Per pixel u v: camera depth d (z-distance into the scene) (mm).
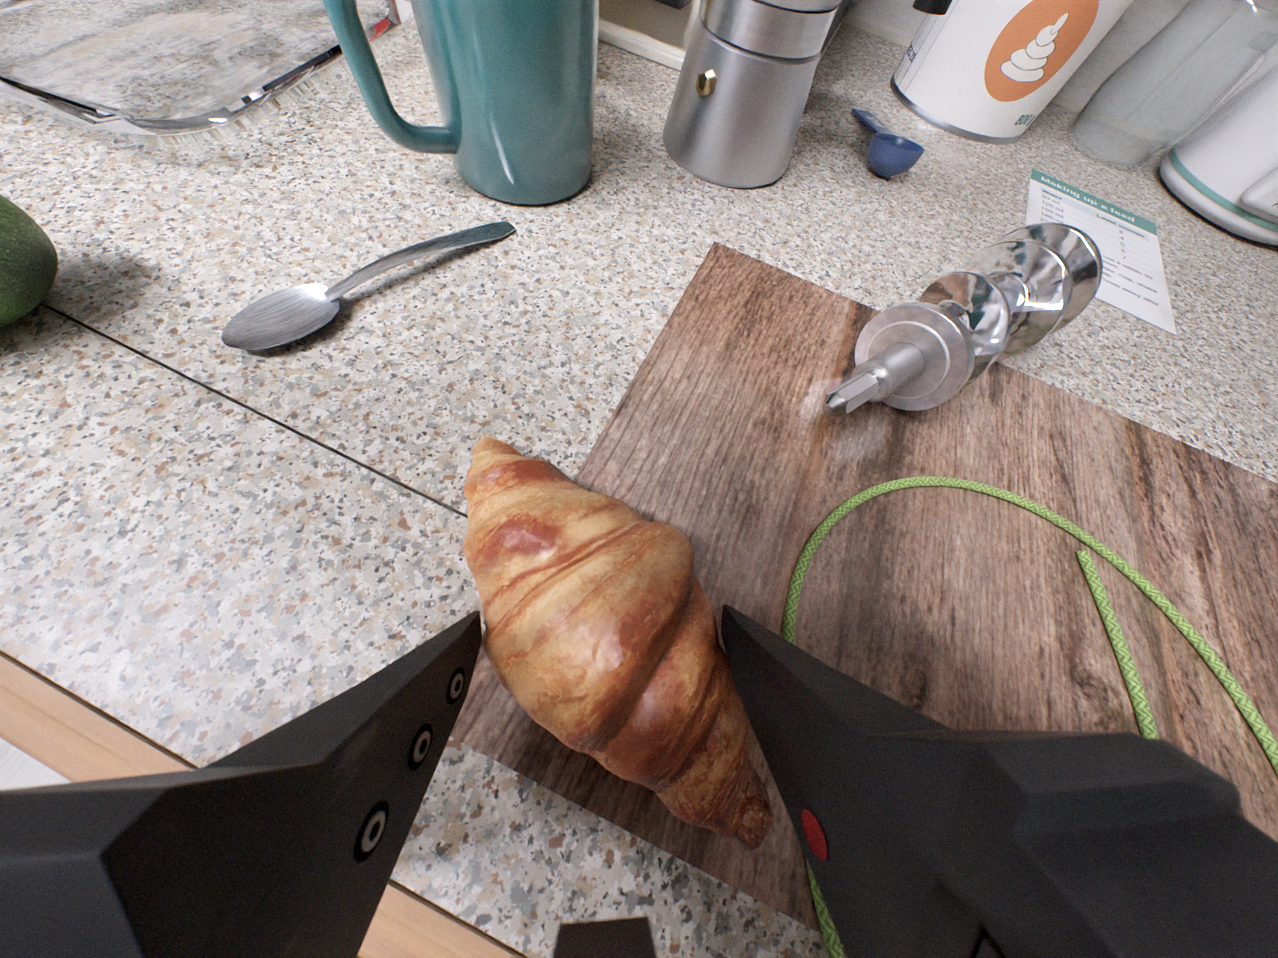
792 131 238
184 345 155
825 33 205
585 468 154
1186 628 156
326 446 149
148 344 153
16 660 108
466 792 109
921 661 140
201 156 201
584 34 169
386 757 73
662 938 102
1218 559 177
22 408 136
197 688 111
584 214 221
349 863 65
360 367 161
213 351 155
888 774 60
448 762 111
